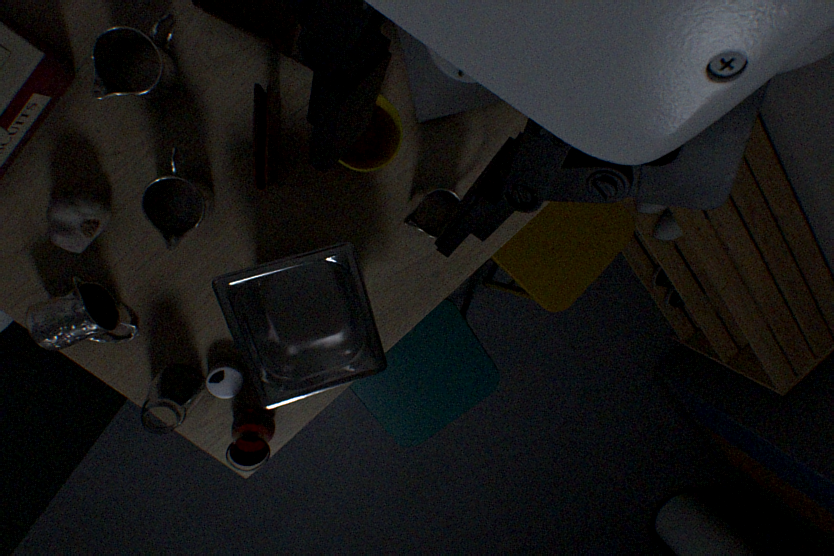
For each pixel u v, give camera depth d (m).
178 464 1.412
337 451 1.534
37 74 0.422
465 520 1.747
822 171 1.060
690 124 0.081
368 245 0.612
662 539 1.978
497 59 0.088
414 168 0.600
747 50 0.068
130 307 0.562
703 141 0.096
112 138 0.510
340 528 1.619
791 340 1.285
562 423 1.734
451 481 1.681
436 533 1.730
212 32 0.506
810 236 1.199
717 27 0.067
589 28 0.074
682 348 1.746
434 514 1.703
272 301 0.601
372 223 0.606
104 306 0.552
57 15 0.470
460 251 0.646
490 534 1.796
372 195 0.596
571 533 1.902
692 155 0.100
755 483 1.813
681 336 1.668
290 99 0.543
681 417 1.875
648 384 1.785
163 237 0.488
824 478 1.187
